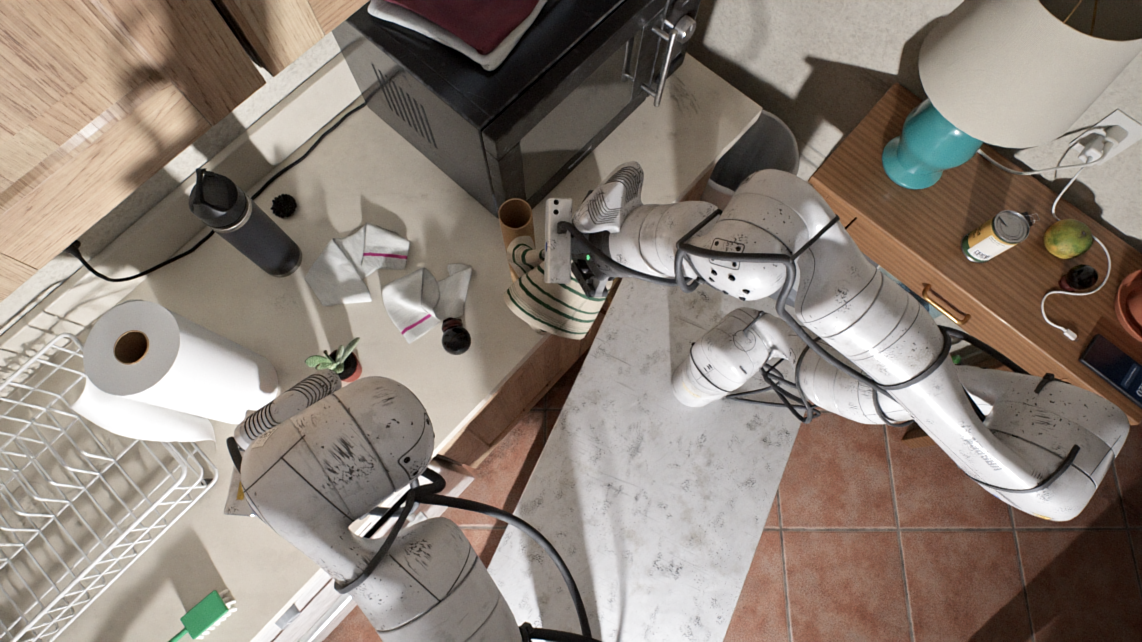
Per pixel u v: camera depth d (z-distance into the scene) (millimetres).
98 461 985
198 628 888
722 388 938
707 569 1079
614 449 1139
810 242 448
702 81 1186
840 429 1897
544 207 1110
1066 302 1192
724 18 1585
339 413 329
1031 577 1772
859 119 1517
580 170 1131
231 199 858
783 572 1781
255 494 309
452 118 865
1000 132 951
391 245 1082
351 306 1058
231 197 859
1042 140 960
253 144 1056
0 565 921
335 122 1163
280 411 479
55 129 484
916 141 1148
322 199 1117
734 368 852
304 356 1034
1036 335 1173
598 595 1068
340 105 1155
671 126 1157
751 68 1648
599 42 865
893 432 1894
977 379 555
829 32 1393
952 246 1227
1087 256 1220
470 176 1012
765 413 1157
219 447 991
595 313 1008
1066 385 493
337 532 316
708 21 1632
